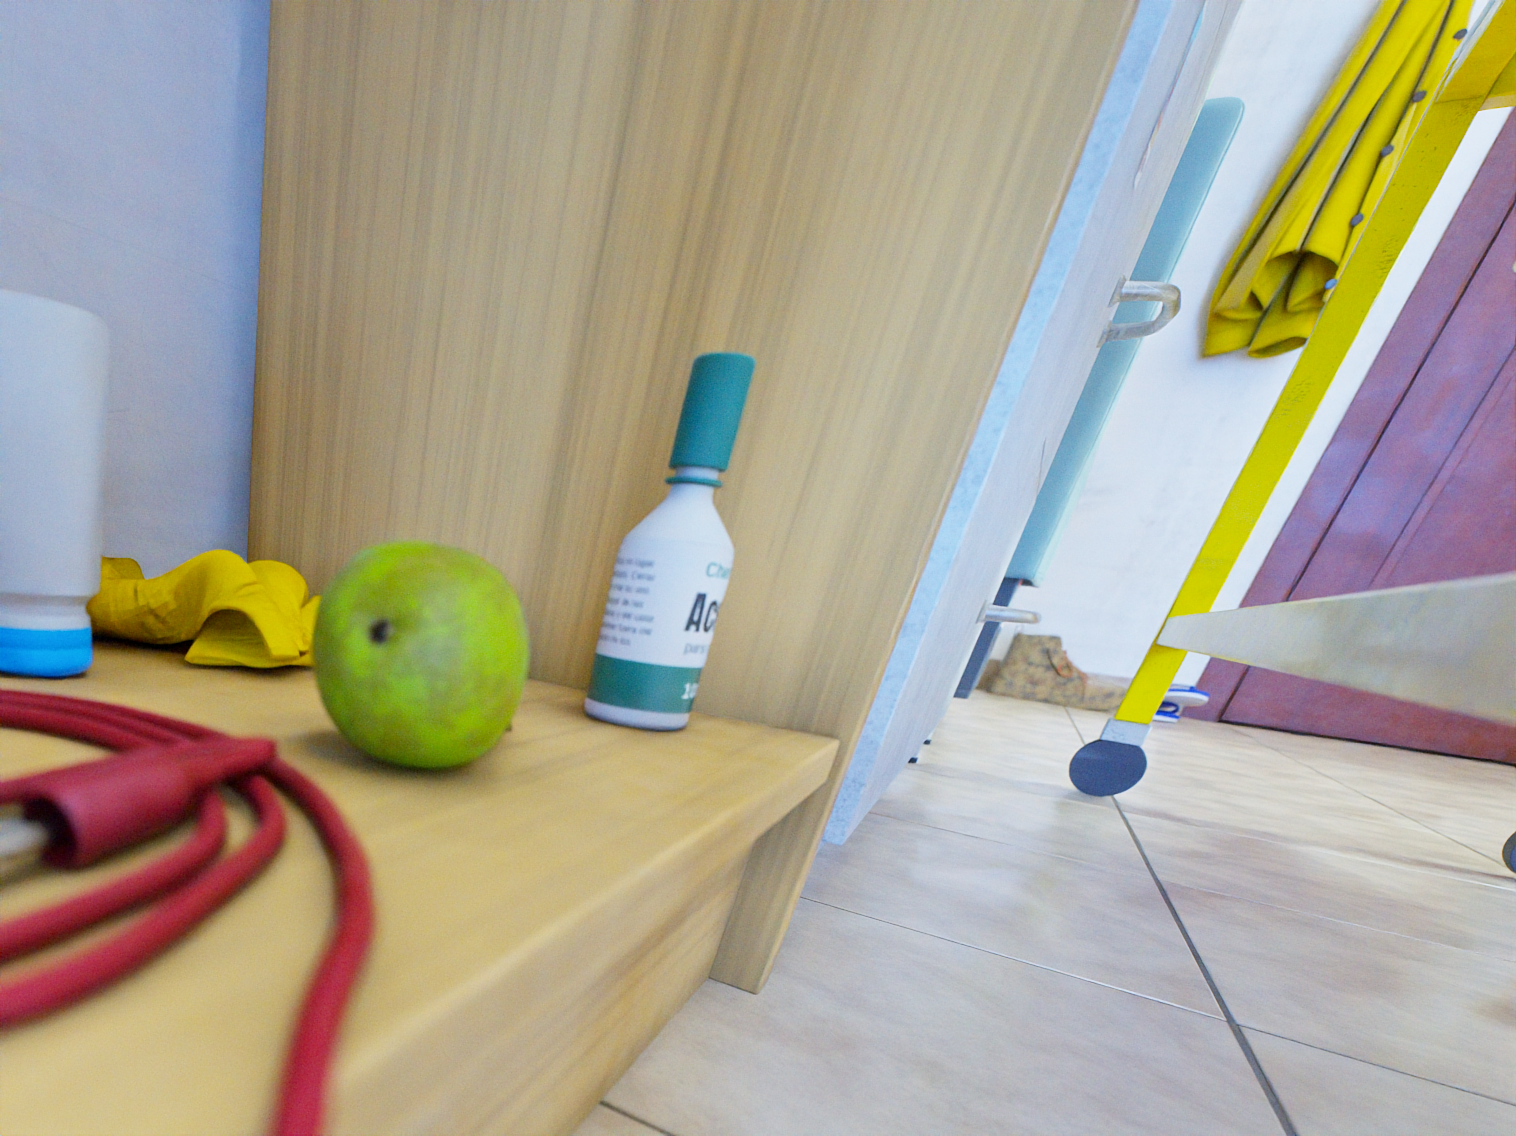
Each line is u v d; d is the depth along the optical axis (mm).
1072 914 576
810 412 328
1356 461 1811
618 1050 306
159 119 421
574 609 409
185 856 133
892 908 549
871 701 349
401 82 386
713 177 325
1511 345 1659
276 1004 104
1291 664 326
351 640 198
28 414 245
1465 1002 499
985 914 557
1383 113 1583
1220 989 478
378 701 199
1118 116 290
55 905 111
